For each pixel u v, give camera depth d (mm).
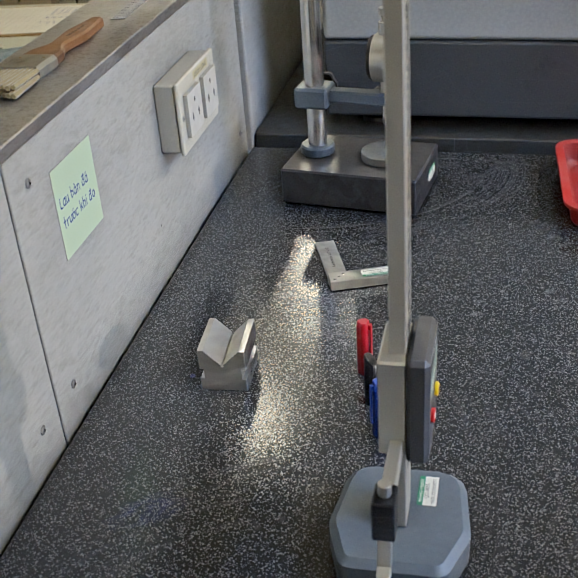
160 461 730
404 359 538
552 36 1155
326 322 881
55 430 746
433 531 607
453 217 1044
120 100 836
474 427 738
